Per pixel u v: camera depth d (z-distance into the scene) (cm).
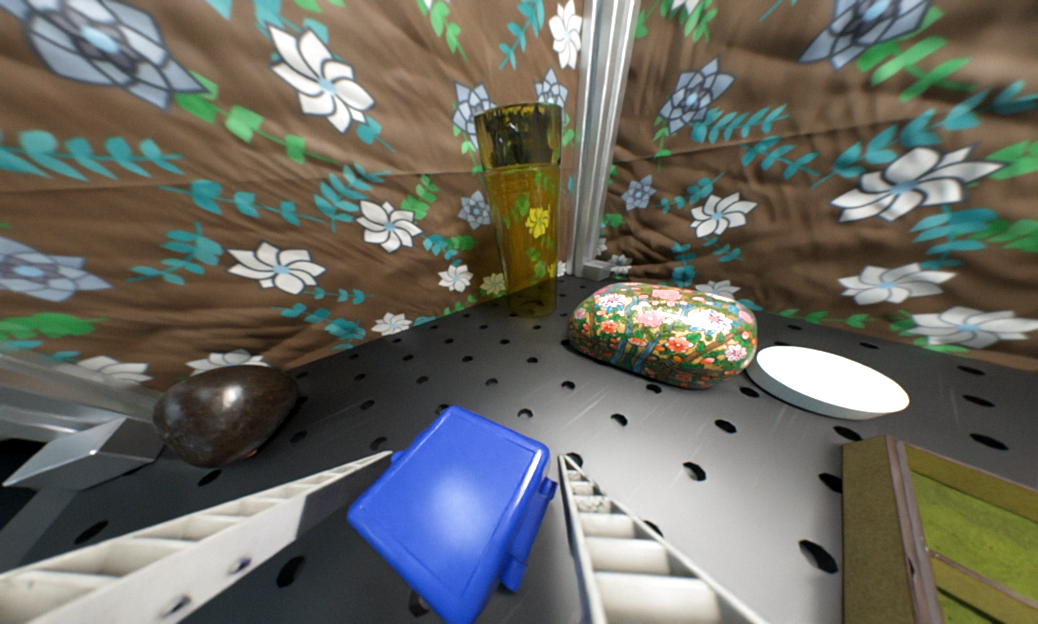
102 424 16.4
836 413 15.0
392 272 25.5
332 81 15.7
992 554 9.5
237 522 6.3
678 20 20.0
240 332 20.8
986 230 15.6
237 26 12.8
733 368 15.2
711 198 25.1
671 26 20.4
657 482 13.0
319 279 21.9
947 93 14.1
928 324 19.5
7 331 14.1
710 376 16.1
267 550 6.7
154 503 14.3
